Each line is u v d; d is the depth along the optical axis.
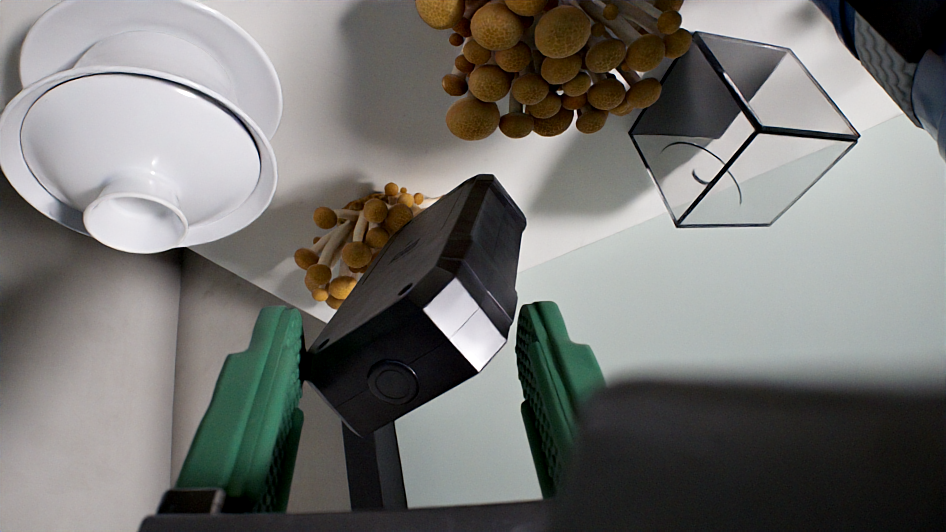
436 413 0.443
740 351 0.374
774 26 0.296
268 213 0.336
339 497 0.463
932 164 0.372
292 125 0.283
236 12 0.223
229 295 0.626
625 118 0.336
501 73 0.220
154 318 0.611
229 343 0.593
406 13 0.244
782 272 0.385
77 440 0.468
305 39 0.243
